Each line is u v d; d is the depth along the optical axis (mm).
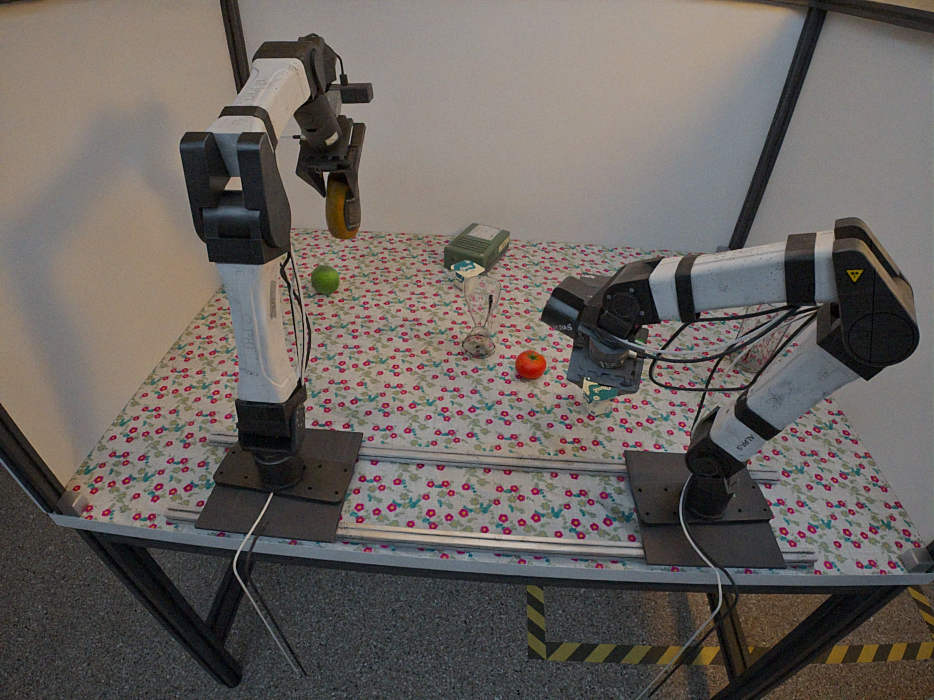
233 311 586
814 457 825
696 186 1276
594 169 1269
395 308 1128
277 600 1416
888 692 1225
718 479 621
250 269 559
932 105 712
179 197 984
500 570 685
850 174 916
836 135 958
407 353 1008
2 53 557
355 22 1087
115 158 791
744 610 1424
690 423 882
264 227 534
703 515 683
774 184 1194
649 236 1375
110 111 766
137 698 1183
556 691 1256
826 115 990
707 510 678
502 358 1005
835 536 706
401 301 1150
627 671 1295
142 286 893
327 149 786
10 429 597
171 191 956
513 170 1285
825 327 482
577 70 1124
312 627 1362
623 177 1276
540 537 681
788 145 1134
